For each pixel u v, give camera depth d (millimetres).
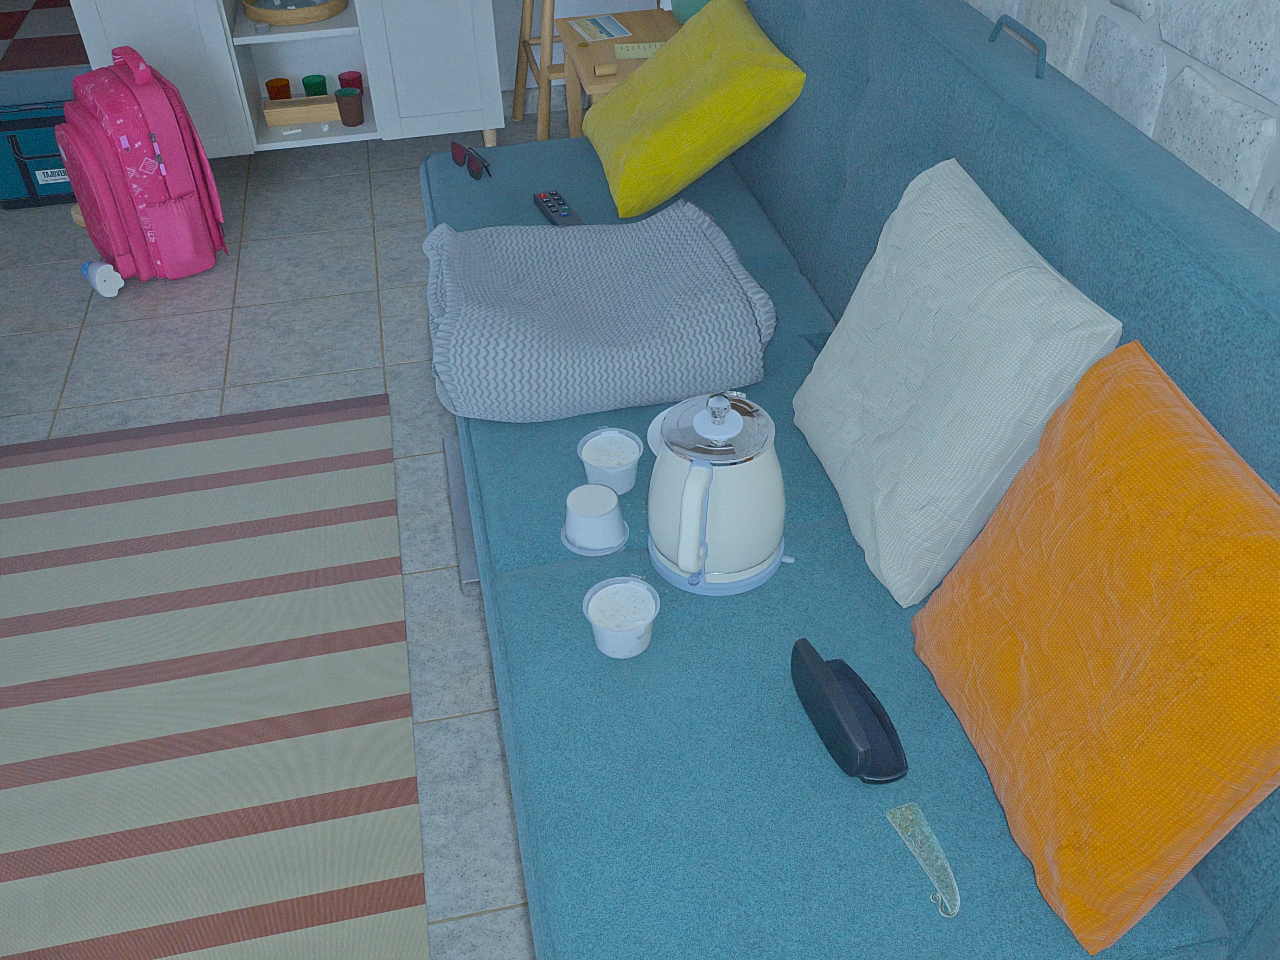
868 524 1366
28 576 2061
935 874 1086
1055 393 1209
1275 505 957
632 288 1782
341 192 3228
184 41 2944
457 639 1924
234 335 2669
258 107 3292
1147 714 962
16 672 1888
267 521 2158
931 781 1169
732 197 2187
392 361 2569
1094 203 1244
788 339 1804
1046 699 1066
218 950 1509
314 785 1702
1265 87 1217
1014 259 1272
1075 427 1087
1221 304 1071
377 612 1969
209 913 1550
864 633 1327
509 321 1613
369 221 3090
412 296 2783
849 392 1455
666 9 2697
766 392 1695
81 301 2805
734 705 1255
